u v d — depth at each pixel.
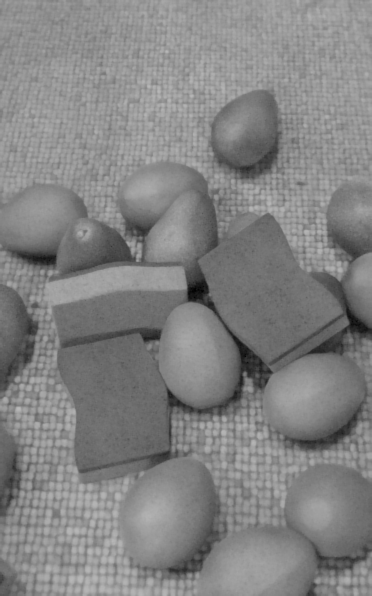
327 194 0.736
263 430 0.608
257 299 0.586
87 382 0.602
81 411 0.589
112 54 0.846
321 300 0.570
